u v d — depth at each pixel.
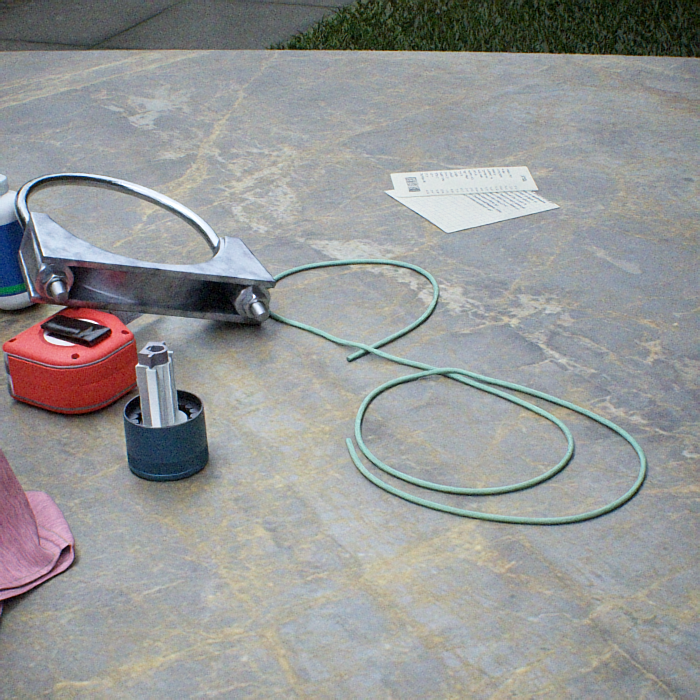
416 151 1.355
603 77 1.535
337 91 1.517
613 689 0.705
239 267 1.042
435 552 0.810
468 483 0.869
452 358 1.005
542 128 1.401
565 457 0.884
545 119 1.423
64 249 0.976
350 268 1.136
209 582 0.792
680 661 0.721
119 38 4.669
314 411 0.949
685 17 4.616
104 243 1.194
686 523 0.825
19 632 0.757
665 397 0.949
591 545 0.810
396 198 1.255
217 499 0.863
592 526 0.826
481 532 0.825
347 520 0.840
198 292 1.042
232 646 0.744
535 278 1.111
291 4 4.959
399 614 0.763
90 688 0.717
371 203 1.249
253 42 4.564
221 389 0.977
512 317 1.056
